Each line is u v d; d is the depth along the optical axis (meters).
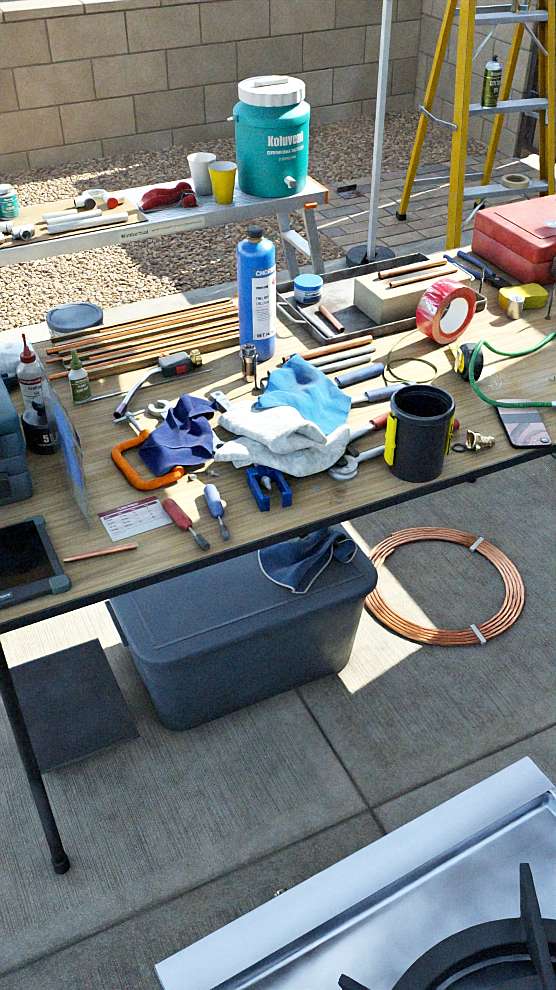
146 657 1.772
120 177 4.641
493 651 2.166
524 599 2.292
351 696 2.064
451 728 1.995
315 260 3.297
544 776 1.290
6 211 2.909
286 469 1.463
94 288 3.671
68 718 1.895
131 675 2.114
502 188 3.637
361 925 1.157
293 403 1.617
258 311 1.718
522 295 1.947
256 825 1.815
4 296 3.614
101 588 1.304
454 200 3.605
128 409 1.664
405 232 4.096
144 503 1.451
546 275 2.023
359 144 5.046
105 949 1.627
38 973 1.595
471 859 1.226
